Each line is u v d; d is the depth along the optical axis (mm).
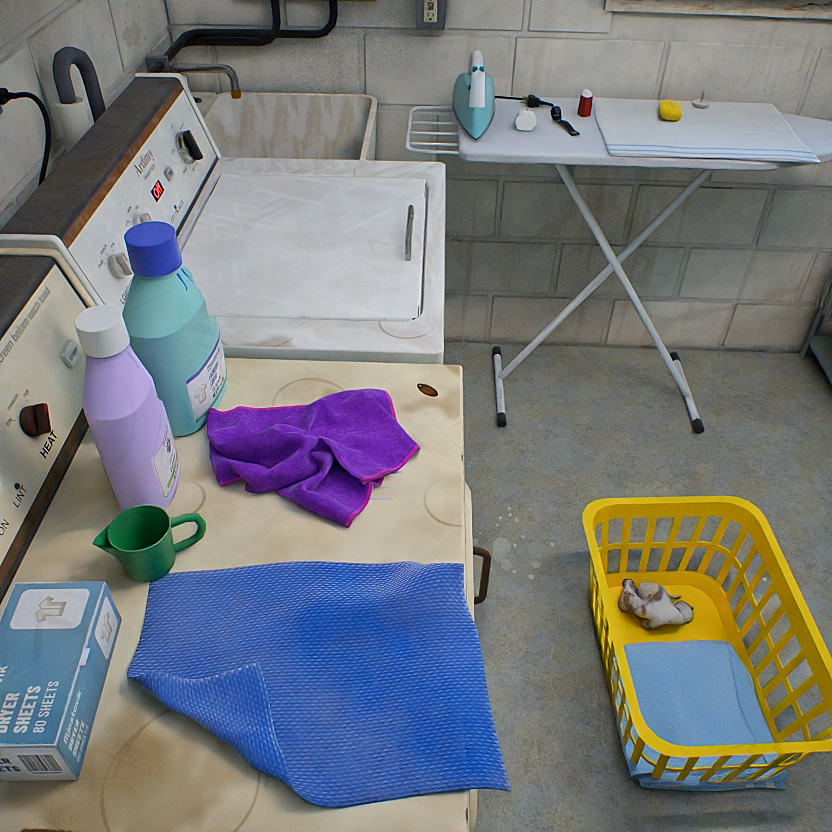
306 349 1193
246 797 695
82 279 1122
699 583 1958
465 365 2633
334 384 1127
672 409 2477
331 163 1681
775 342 2669
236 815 683
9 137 1303
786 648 1840
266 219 1490
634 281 2528
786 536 2095
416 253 1401
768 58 2048
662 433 2393
